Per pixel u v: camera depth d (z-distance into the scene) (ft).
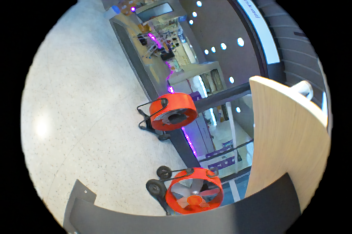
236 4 2.884
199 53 20.872
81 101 2.107
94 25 2.525
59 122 1.317
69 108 1.674
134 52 7.085
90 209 0.761
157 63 14.894
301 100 0.271
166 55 22.614
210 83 17.070
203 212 0.564
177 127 6.133
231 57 10.454
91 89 2.556
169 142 7.745
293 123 0.365
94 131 2.346
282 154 0.524
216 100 6.542
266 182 0.829
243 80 10.475
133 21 9.837
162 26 16.898
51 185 0.562
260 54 4.735
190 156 8.846
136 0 6.151
